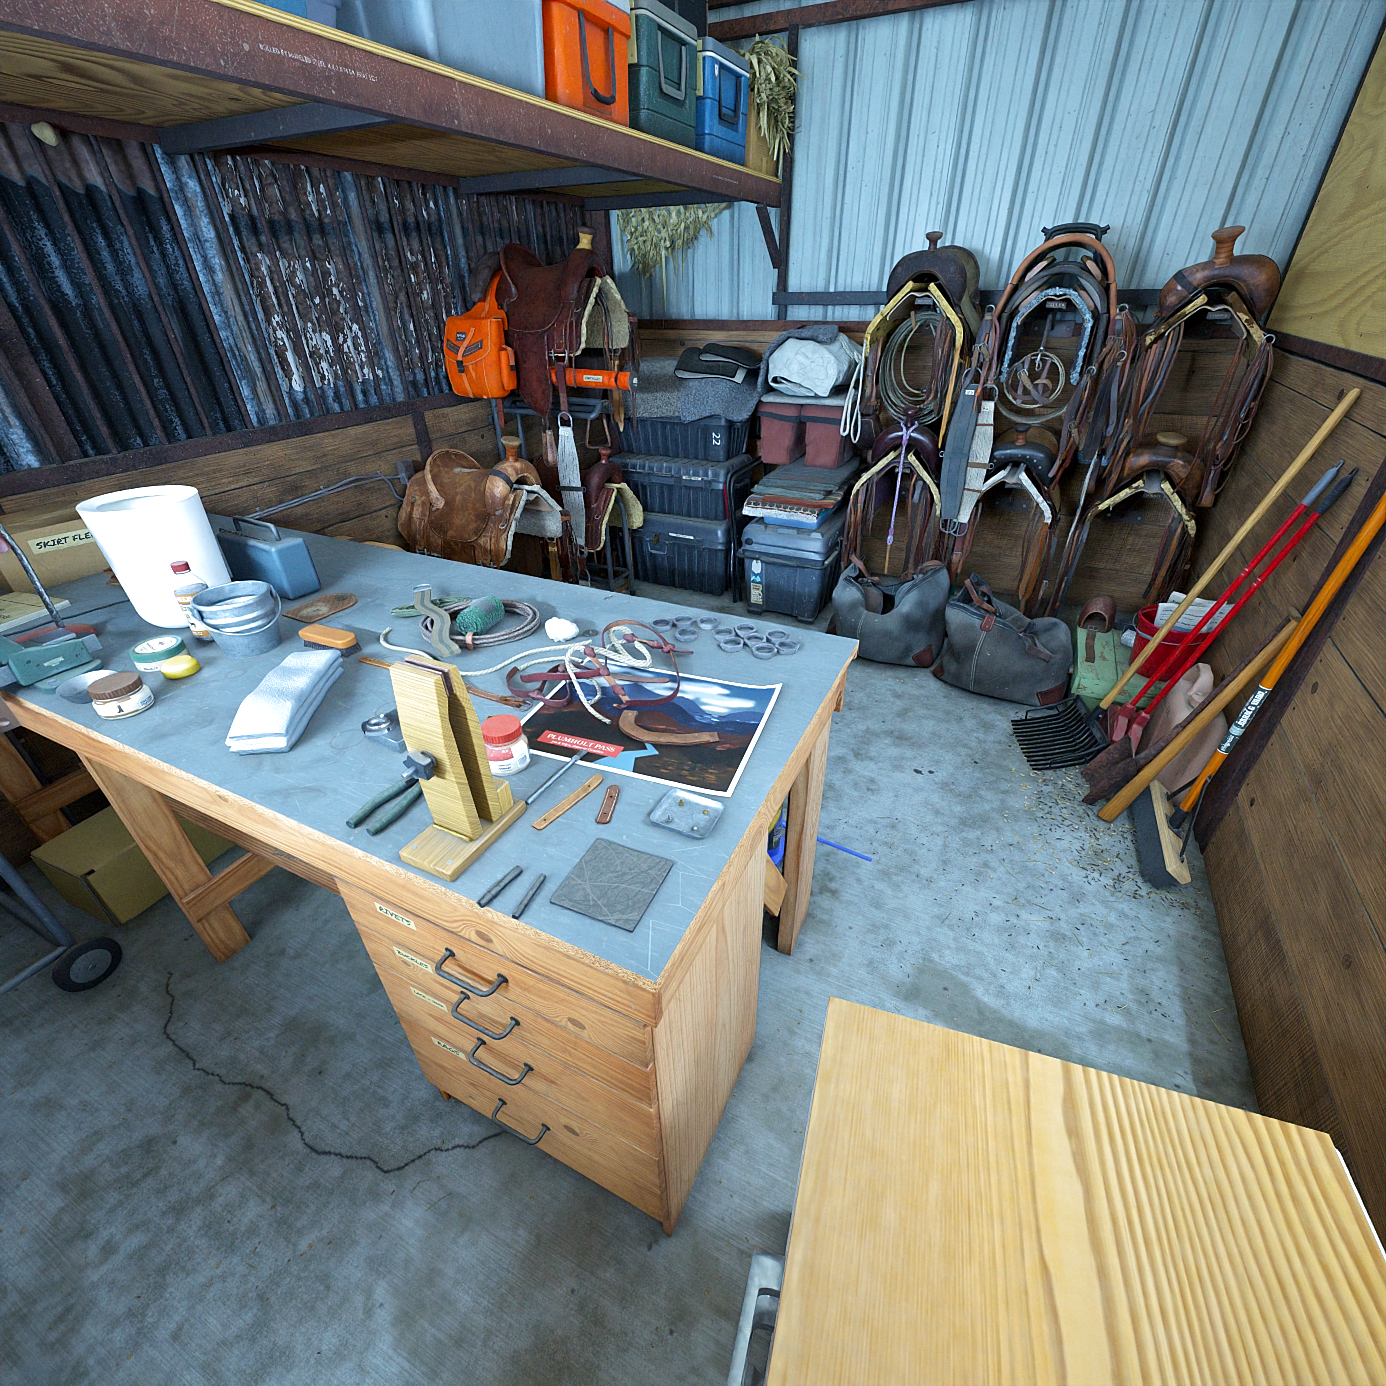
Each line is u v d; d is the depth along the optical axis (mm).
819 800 1754
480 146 2459
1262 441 2652
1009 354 2920
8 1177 1452
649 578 4261
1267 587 2238
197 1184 1436
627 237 4083
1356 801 1465
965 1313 659
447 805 946
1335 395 2091
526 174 3000
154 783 1304
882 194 3418
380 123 1791
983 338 2819
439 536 3107
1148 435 3201
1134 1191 745
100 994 1827
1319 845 1562
